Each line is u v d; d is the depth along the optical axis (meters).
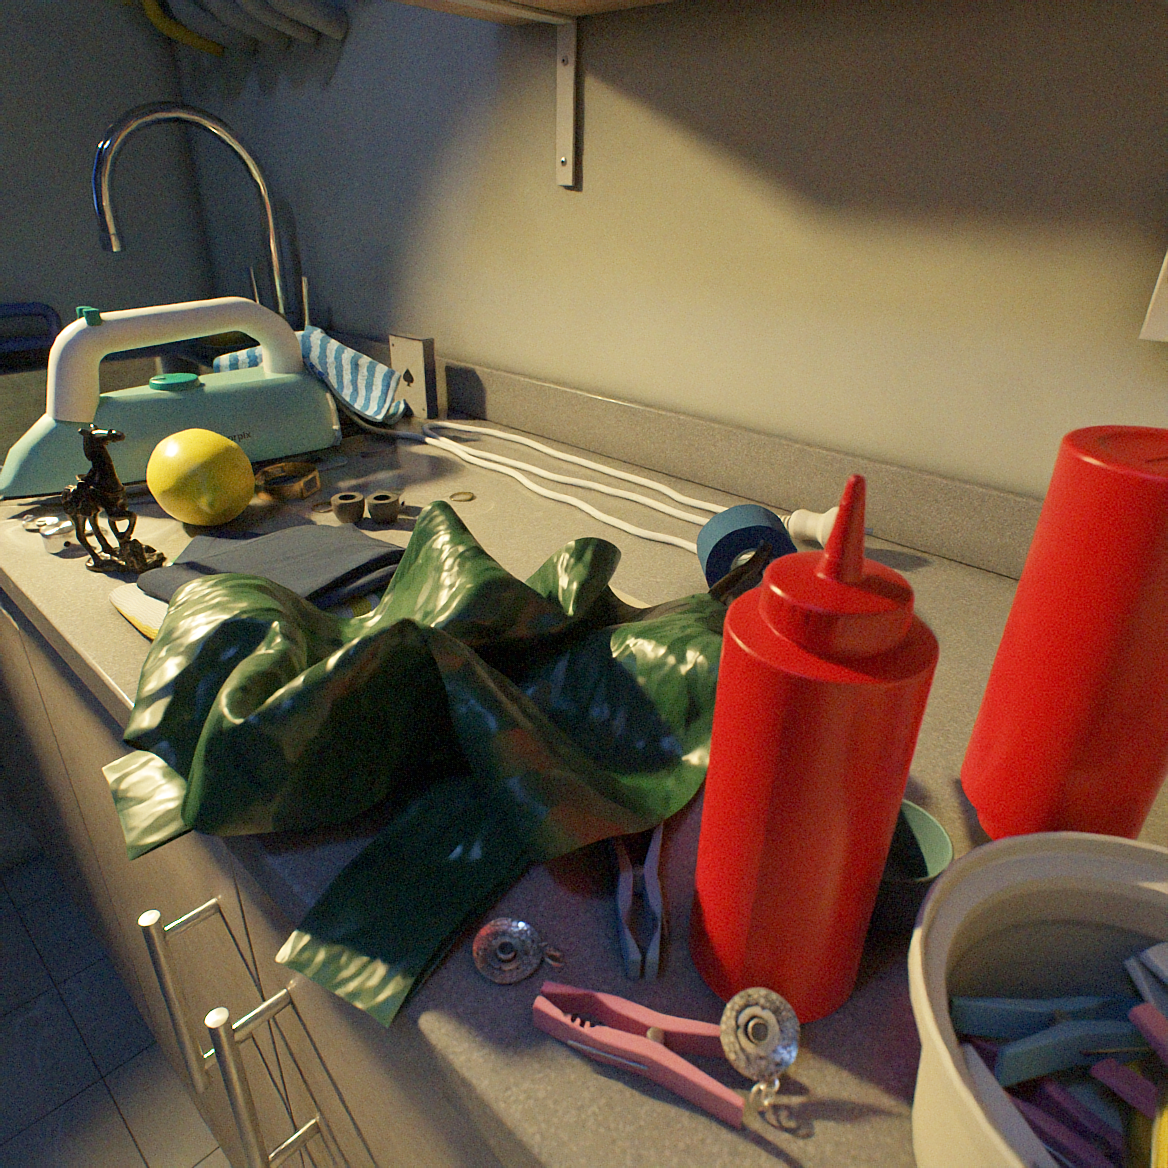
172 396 0.684
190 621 0.369
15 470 0.633
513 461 0.778
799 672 0.208
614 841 0.322
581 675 0.414
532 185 0.791
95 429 0.521
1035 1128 0.225
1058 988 0.262
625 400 0.787
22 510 0.652
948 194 0.540
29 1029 1.145
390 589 0.466
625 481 0.751
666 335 0.736
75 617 0.497
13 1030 1.143
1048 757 0.263
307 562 0.535
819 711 0.209
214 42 1.084
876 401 0.619
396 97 0.887
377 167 0.947
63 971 1.229
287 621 0.371
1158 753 0.252
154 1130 1.027
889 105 0.548
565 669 0.420
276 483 0.724
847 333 0.618
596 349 0.800
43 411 1.138
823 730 0.211
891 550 0.619
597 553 0.445
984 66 0.504
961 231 0.542
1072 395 0.527
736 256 0.663
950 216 0.544
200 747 0.307
